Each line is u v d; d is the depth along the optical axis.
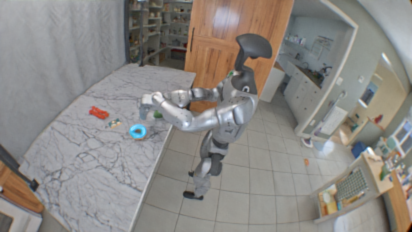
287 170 1.449
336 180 0.831
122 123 0.717
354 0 0.502
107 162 0.518
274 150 1.700
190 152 1.528
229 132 0.557
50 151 0.441
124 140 0.634
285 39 3.801
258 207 1.079
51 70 0.505
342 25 1.347
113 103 0.836
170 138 1.639
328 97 1.453
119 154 0.566
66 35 0.531
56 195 0.305
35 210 0.389
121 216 0.360
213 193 1.182
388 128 1.122
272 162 1.538
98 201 0.373
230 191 1.214
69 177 0.395
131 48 1.995
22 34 0.210
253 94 0.450
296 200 1.114
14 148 0.264
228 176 1.347
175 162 1.397
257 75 1.547
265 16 1.097
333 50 1.534
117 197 0.413
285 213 1.004
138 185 0.477
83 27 0.649
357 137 1.664
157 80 1.153
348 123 2.782
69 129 0.588
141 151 0.607
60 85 0.610
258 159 1.560
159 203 1.027
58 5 0.355
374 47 0.676
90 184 0.414
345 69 1.114
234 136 0.566
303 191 1.199
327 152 1.751
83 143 0.553
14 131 0.273
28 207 0.326
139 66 1.346
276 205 1.087
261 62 1.434
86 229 0.267
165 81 1.156
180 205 1.047
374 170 0.425
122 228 0.325
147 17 2.075
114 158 0.544
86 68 0.837
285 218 0.958
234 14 1.168
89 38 0.750
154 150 0.626
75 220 0.272
